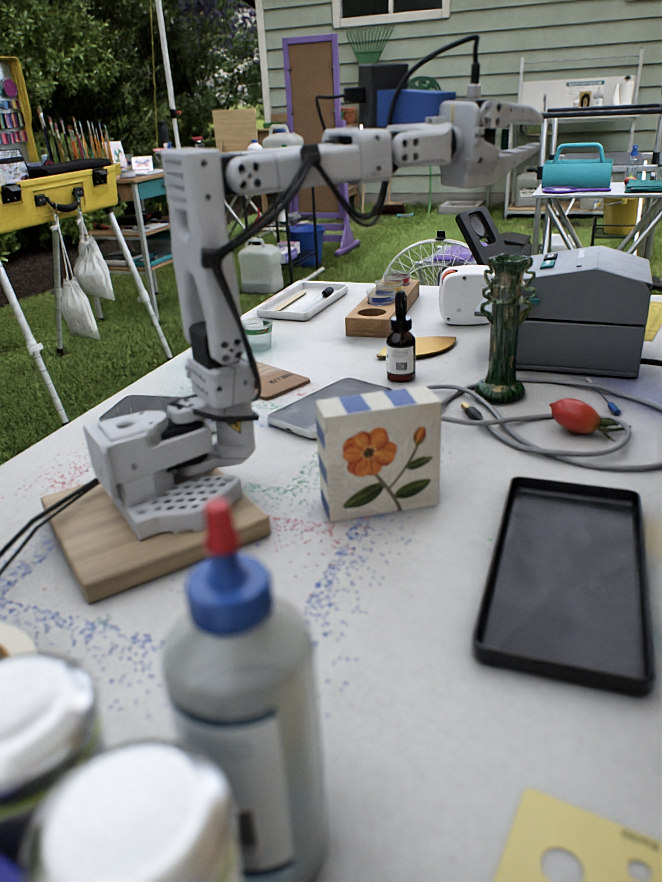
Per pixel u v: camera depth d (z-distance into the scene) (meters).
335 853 0.298
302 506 0.552
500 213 6.259
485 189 6.480
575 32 5.708
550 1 5.672
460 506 0.540
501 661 0.383
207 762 0.200
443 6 5.953
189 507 0.493
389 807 0.316
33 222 2.411
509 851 0.294
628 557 0.468
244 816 0.251
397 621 0.427
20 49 4.956
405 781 0.327
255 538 0.510
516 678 0.381
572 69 5.831
